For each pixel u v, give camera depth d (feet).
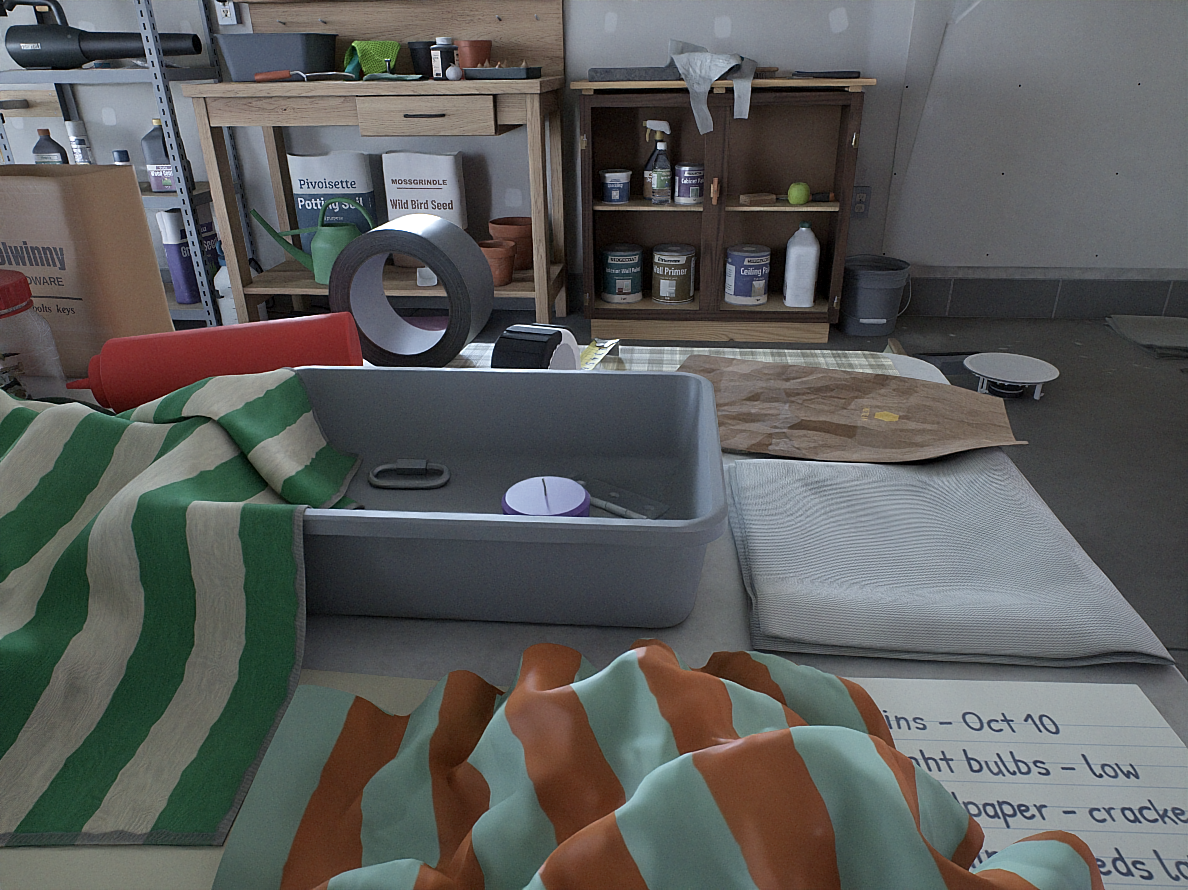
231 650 1.038
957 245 10.287
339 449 1.575
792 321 9.564
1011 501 1.338
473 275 1.980
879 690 0.984
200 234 9.964
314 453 1.497
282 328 1.780
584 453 1.543
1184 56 9.166
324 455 1.531
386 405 1.547
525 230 9.986
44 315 2.006
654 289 9.987
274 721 0.975
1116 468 6.751
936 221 10.190
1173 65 9.214
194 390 1.332
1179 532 5.842
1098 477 6.613
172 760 0.924
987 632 1.066
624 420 1.516
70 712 0.974
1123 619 1.077
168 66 9.727
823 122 9.513
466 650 1.096
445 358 2.016
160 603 1.061
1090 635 1.051
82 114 10.745
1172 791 0.845
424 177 9.936
